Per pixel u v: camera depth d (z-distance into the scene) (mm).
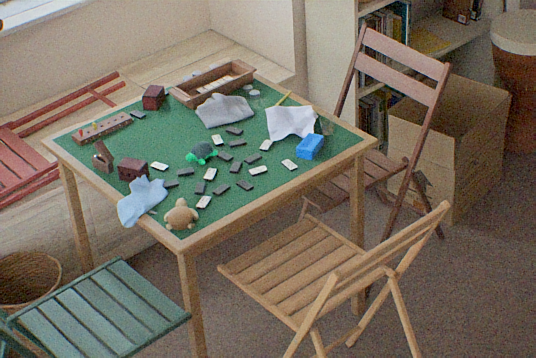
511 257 3553
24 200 3245
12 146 3406
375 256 2435
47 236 3359
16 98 3704
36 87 3742
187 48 4058
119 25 3876
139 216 2692
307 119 3019
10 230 3243
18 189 3298
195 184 2803
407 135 3626
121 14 3860
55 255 3419
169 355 3247
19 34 3596
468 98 3853
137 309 2751
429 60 3185
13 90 3680
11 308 3060
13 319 2750
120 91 3798
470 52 4319
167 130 3047
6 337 2263
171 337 3316
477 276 3480
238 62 3293
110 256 3602
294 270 2840
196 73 3303
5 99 3674
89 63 3858
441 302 3382
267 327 3329
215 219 2664
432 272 3511
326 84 3797
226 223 2649
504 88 4306
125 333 2676
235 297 3461
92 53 3847
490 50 4221
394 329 3288
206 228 2636
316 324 3328
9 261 3256
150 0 3925
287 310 2716
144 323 2704
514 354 3165
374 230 3724
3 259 3240
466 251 3594
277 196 2740
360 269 2438
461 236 3666
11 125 3525
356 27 3527
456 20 4130
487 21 4128
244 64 3279
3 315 2745
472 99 3843
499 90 3740
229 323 3355
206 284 3526
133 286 2831
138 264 3638
